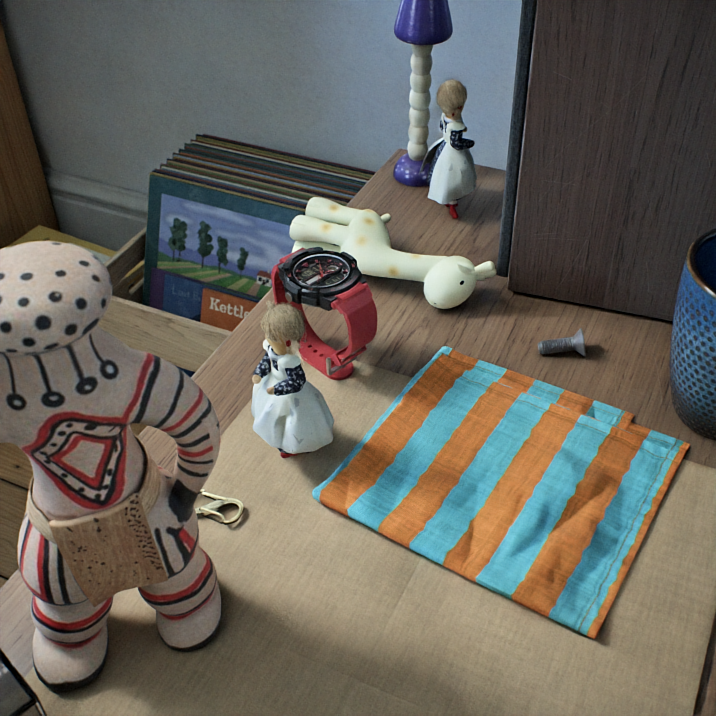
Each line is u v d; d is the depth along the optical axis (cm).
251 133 138.4
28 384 34.1
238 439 56.7
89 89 147.5
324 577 48.9
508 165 61.6
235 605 47.7
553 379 60.6
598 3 52.5
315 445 51.8
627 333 64.0
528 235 63.8
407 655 45.3
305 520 51.8
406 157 79.7
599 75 55.1
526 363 61.9
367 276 69.7
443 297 64.7
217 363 62.6
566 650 45.3
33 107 155.7
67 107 152.2
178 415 38.0
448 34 71.1
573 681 44.1
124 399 36.3
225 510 52.5
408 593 48.0
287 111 133.0
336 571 49.2
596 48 54.1
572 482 52.9
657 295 63.4
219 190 127.8
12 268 32.8
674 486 53.1
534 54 55.6
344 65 124.2
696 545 49.9
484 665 44.8
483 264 64.2
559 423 56.5
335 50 123.4
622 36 53.2
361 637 46.1
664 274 62.2
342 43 122.3
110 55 141.2
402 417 56.7
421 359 62.4
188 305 133.5
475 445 55.2
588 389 59.8
